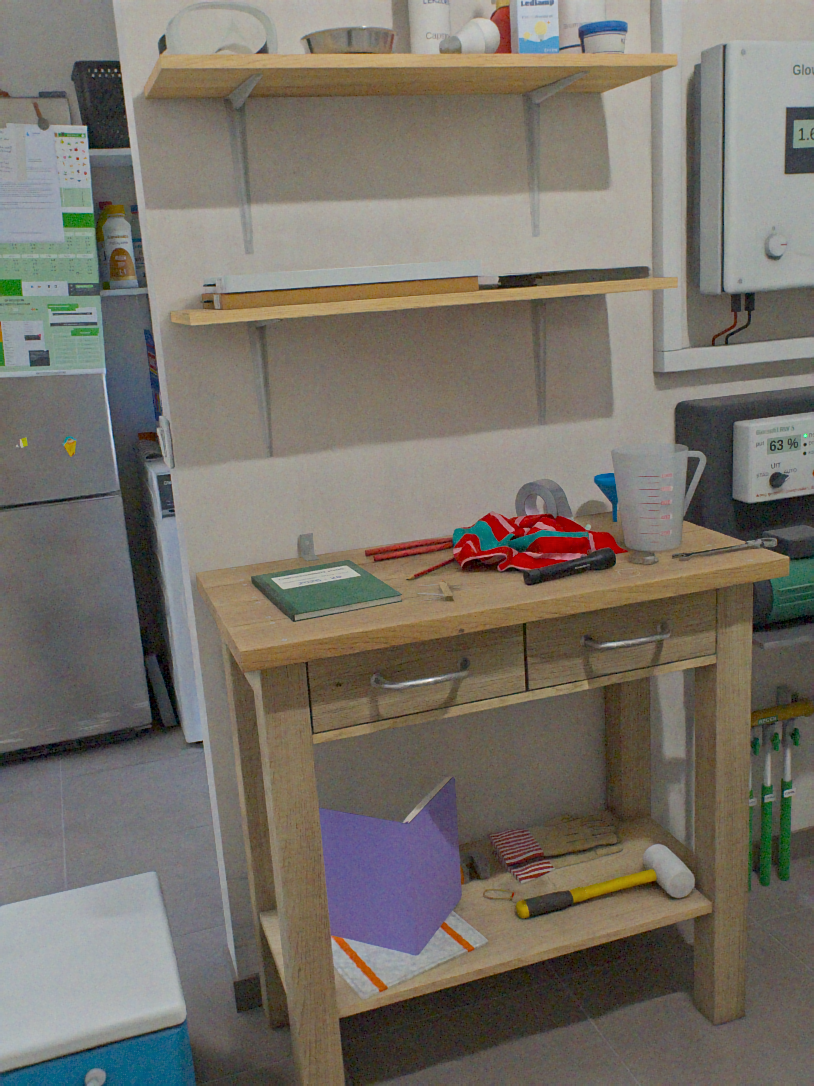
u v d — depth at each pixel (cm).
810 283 191.9
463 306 187.6
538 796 215.1
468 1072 183.5
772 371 211.5
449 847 184.4
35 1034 146.1
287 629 148.3
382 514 191.0
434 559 179.1
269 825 158.9
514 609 152.9
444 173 181.3
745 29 193.7
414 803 206.1
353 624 148.5
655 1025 191.7
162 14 161.9
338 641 145.0
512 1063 184.8
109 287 341.0
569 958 211.7
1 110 274.3
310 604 155.1
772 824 237.2
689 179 196.5
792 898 226.3
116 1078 149.2
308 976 160.6
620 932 179.8
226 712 189.5
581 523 196.9
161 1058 150.8
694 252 198.3
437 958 174.4
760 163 183.2
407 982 169.7
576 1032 191.2
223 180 169.9
